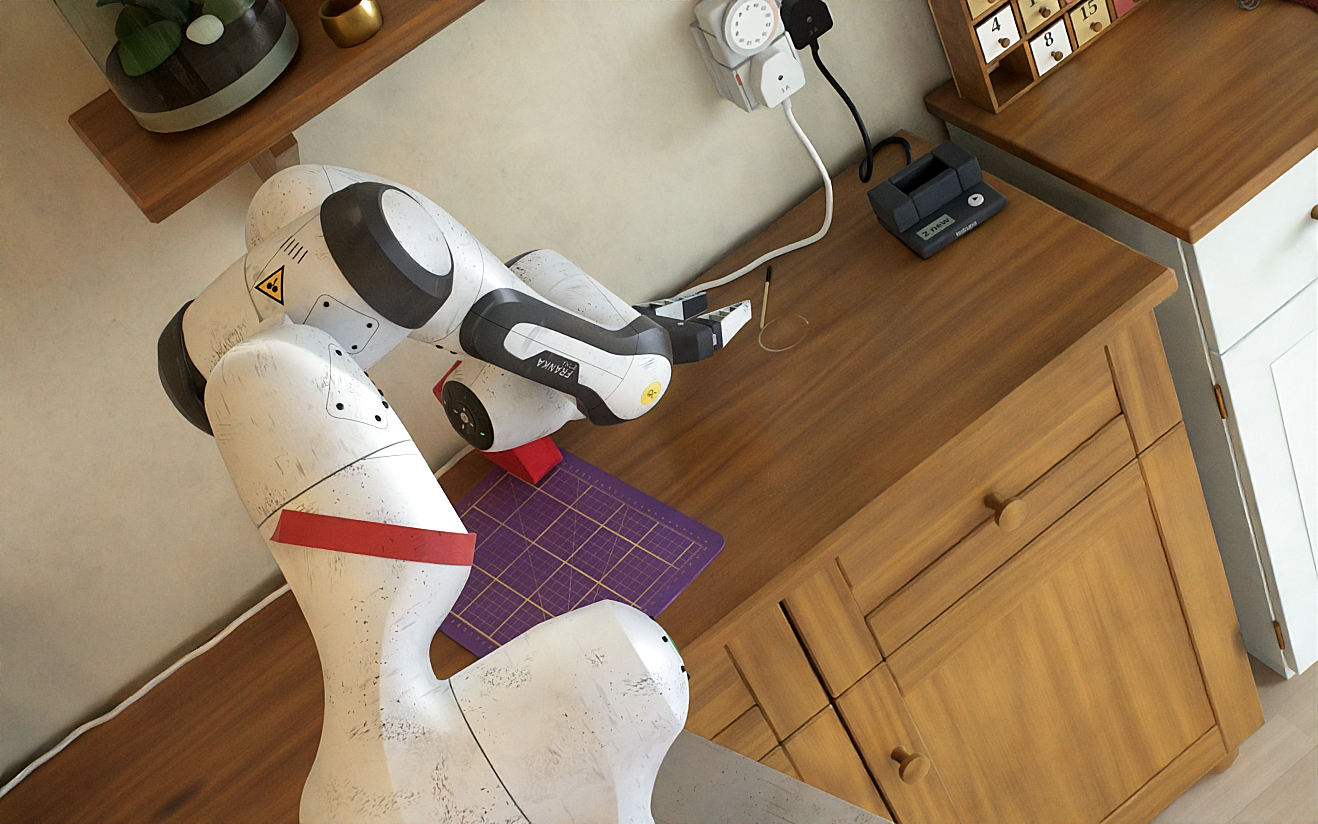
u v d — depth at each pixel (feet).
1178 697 6.716
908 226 6.052
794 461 5.569
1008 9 6.221
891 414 5.555
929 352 5.684
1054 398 5.615
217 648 5.956
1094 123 6.170
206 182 4.617
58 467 5.555
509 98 5.788
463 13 4.777
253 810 5.387
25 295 5.268
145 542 5.821
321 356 3.714
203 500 5.861
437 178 5.782
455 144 5.762
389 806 3.558
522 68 5.764
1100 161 6.020
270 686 5.735
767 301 6.154
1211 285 5.869
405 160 5.697
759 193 6.460
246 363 3.674
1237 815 7.136
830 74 6.282
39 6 4.937
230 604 6.087
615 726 3.597
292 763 5.463
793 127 6.133
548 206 6.038
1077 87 6.342
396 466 3.680
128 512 5.743
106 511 5.703
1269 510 6.582
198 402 3.941
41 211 5.184
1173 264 5.913
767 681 5.515
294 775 5.425
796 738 5.698
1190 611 6.485
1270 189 5.810
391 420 3.749
